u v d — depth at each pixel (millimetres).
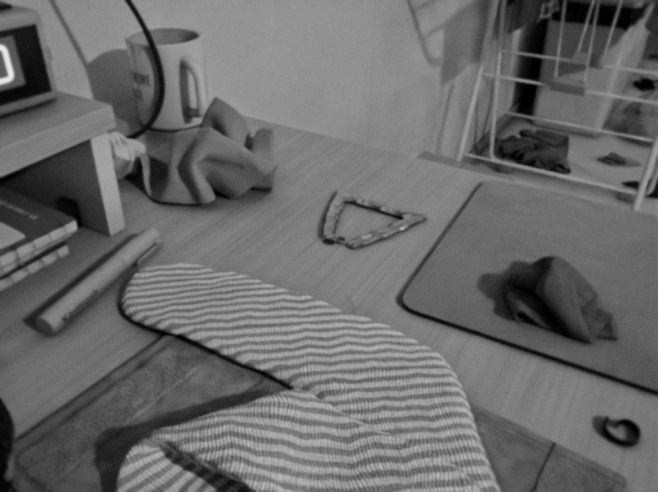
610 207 546
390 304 434
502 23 1873
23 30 417
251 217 531
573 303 405
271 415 311
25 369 377
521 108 2792
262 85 1023
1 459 277
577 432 343
